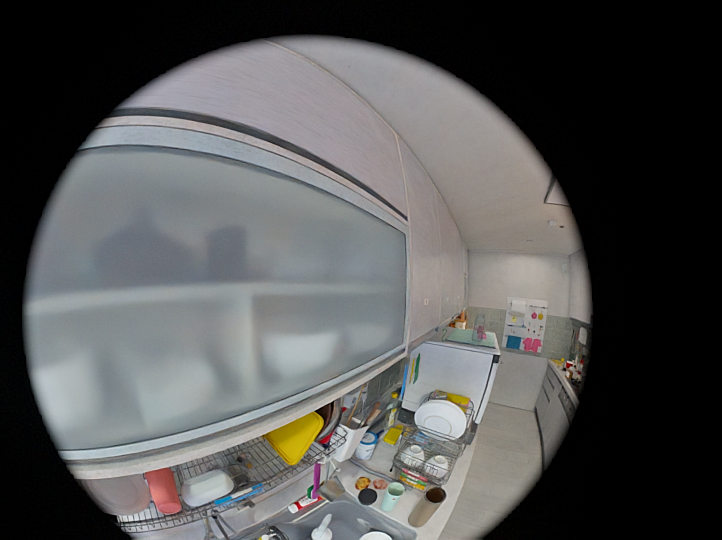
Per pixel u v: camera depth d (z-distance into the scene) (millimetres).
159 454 163
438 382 882
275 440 502
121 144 92
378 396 1246
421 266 610
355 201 334
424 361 943
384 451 823
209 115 144
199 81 111
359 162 337
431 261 702
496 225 1207
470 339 875
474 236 1671
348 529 541
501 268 1945
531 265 1566
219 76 124
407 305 537
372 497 532
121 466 121
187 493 271
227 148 172
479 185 739
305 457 455
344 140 301
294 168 238
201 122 152
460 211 1167
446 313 1019
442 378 865
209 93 130
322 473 717
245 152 187
